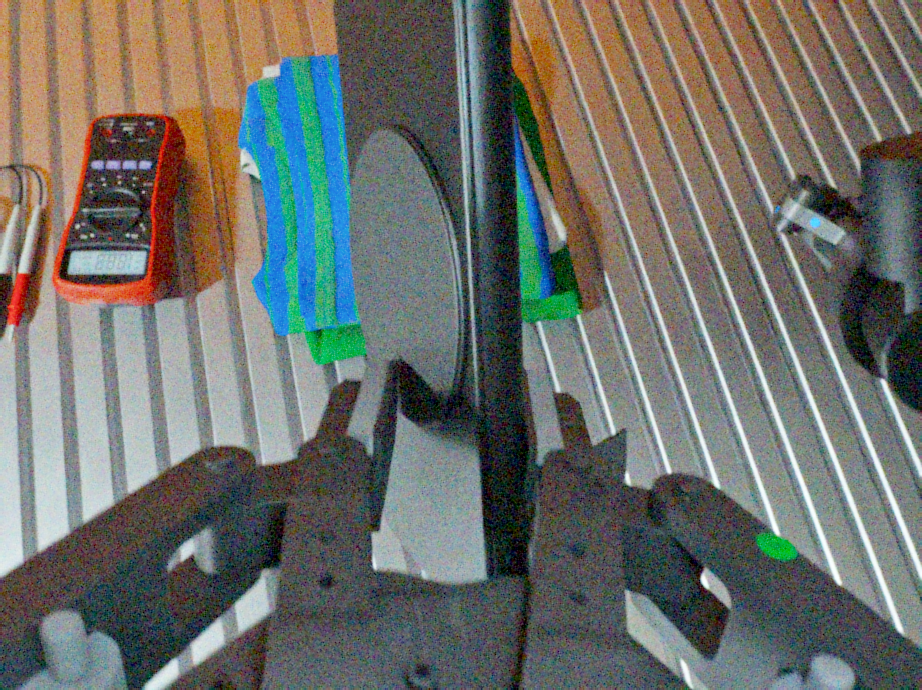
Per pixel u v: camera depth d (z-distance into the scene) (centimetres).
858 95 64.2
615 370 54.2
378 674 7.6
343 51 17.7
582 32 64.9
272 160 58.0
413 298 15.5
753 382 55.7
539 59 63.7
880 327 29.9
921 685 8.8
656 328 56.9
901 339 28.4
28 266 53.9
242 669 8.6
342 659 7.8
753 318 56.2
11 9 63.2
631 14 65.9
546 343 54.7
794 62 65.1
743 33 65.9
